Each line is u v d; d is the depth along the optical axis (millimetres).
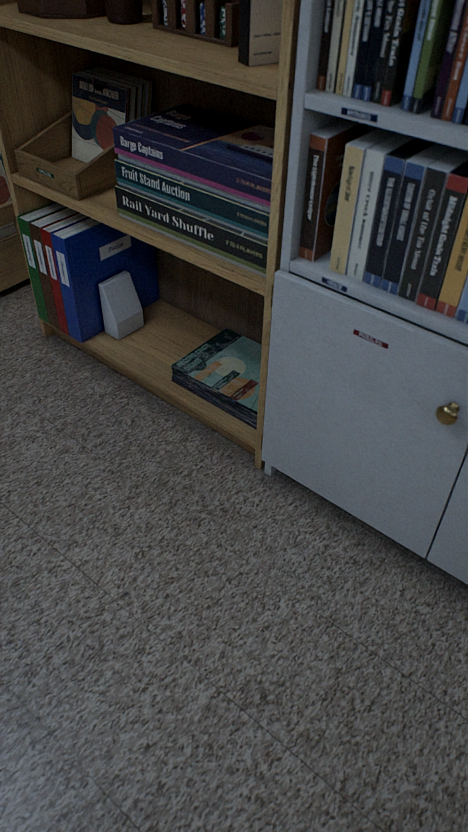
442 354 943
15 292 1993
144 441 1510
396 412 1061
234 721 1035
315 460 1268
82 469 1440
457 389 958
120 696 1062
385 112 836
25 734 1015
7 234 2015
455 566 1160
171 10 1127
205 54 1044
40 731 1019
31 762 985
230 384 1479
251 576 1238
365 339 1024
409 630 1159
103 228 1551
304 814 939
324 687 1078
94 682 1079
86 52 1508
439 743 1015
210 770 980
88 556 1266
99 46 1104
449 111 804
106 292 1612
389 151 893
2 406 1595
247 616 1174
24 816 932
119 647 1126
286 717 1041
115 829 921
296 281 1059
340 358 1082
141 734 1018
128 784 964
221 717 1039
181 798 951
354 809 944
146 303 1800
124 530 1315
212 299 1687
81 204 1382
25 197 1555
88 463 1454
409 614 1183
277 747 1006
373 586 1226
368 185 926
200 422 1562
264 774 977
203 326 1739
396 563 1266
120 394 1636
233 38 1072
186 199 1202
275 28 975
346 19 832
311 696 1067
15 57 1383
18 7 1249
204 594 1207
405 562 1268
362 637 1147
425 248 918
